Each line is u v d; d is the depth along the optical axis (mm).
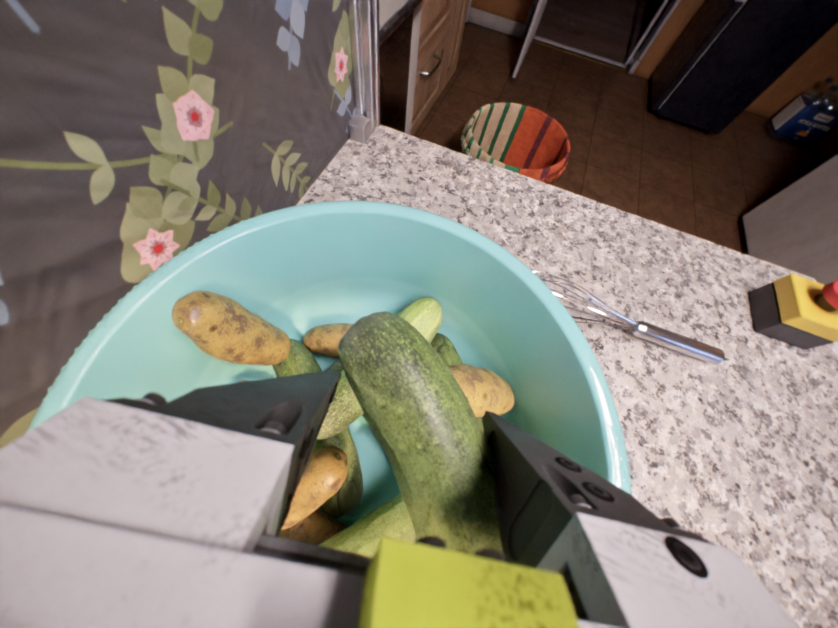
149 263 257
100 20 174
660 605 57
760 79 1663
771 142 2008
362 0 362
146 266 255
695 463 331
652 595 58
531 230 455
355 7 371
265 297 283
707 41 1620
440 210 453
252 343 242
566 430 222
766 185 1796
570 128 1843
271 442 63
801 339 397
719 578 66
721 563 69
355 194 450
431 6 1101
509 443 108
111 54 184
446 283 297
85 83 178
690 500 314
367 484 288
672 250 467
